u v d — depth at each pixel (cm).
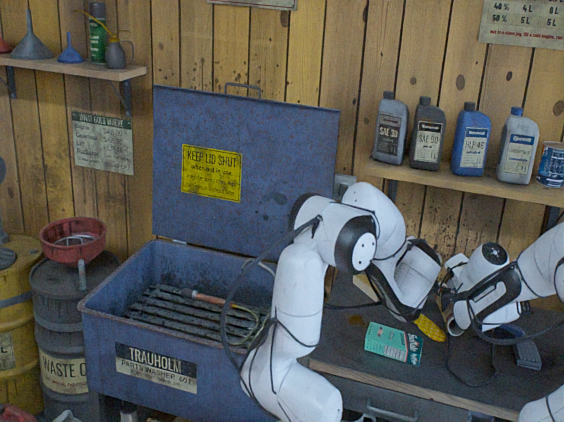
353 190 114.4
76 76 220.4
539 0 166.0
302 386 110.9
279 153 196.8
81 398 209.7
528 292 115.8
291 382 112.1
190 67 205.3
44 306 198.0
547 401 108.9
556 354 167.4
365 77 188.0
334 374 156.6
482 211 190.3
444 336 171.0
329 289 216.6
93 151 228.2
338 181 198.6
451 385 150.7
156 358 168.2
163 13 201.8
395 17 179.5
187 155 207.1
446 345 167.4
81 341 202.7
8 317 212.7
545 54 170.2
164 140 208.4
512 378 155.4
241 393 162.8
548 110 174.7
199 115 202.1
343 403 158.7
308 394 109.6
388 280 125.5
